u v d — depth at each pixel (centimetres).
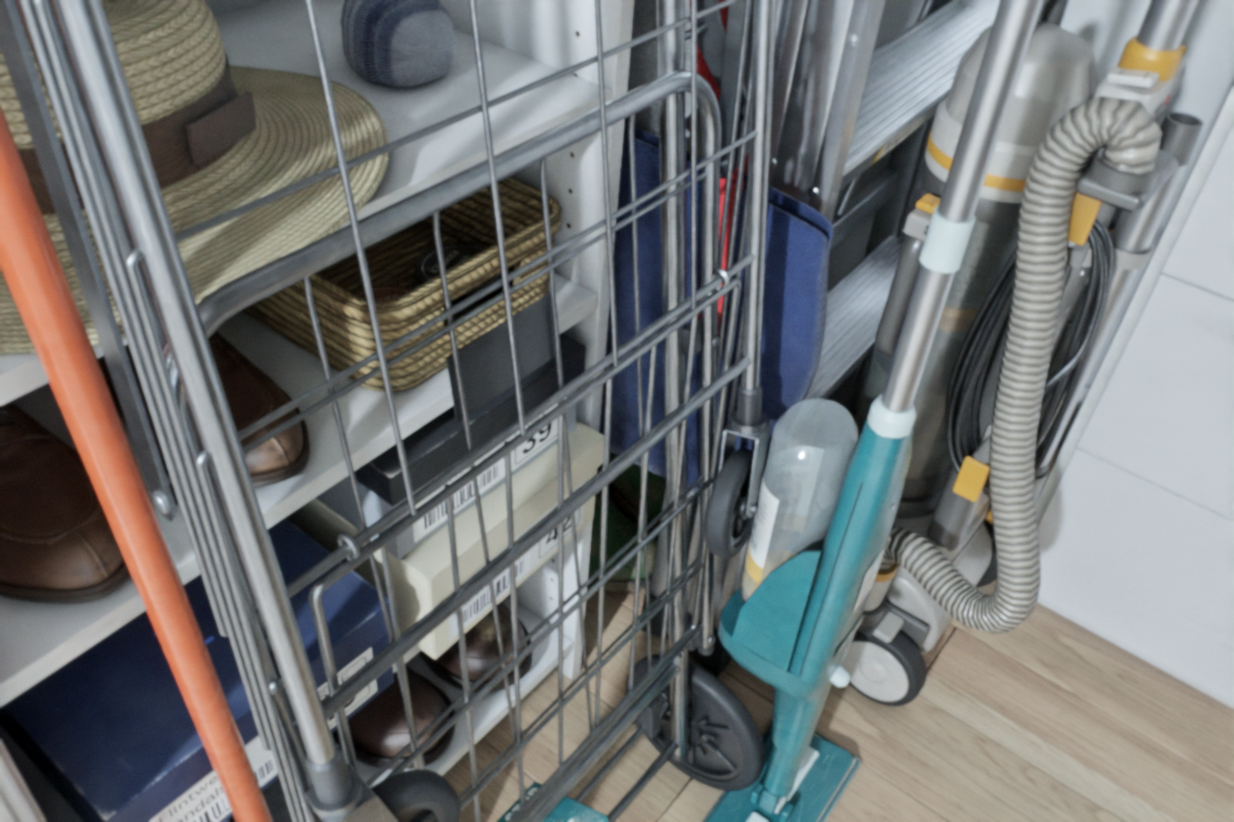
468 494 86.5
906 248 94.6
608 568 132.7
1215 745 123.1
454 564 59.7
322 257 47.8
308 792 56.9
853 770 116.5
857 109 82.2
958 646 131.6
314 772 54.1
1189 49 126.8
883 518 79.2
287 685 50.6
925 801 115.1
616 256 89.0
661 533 119.0
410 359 74.9
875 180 127.2
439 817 62.6
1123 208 77.3
